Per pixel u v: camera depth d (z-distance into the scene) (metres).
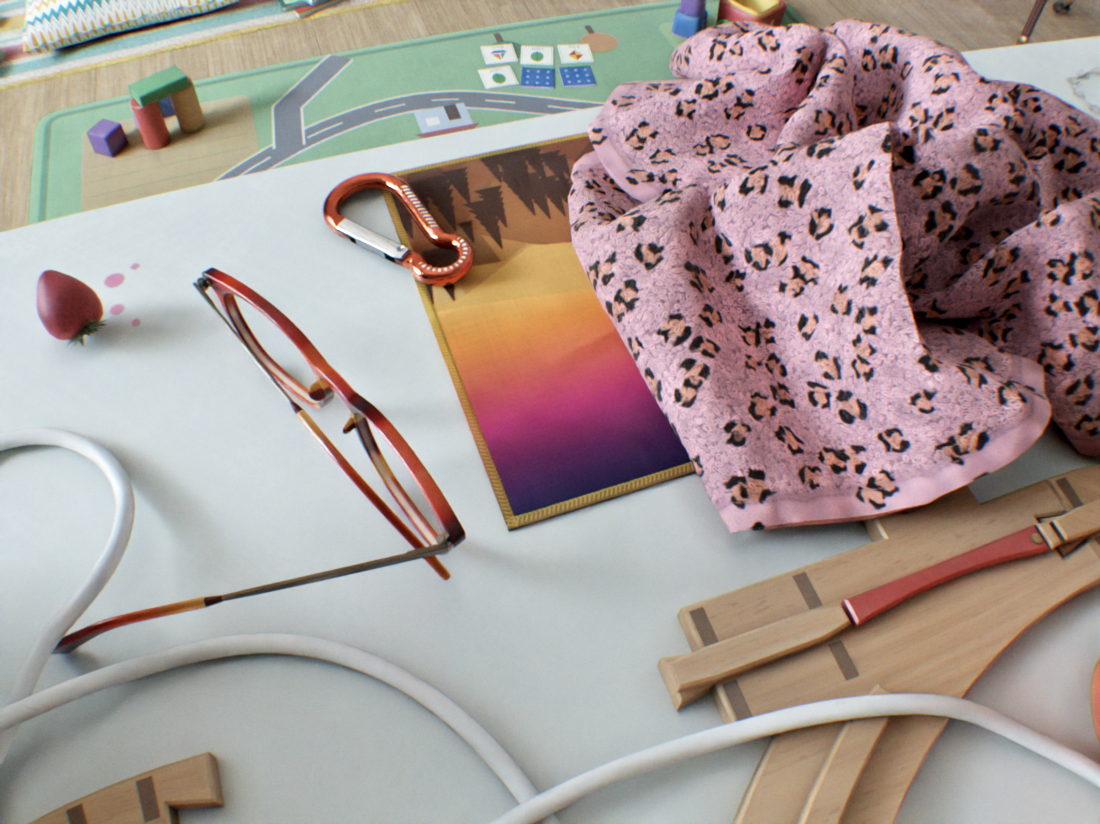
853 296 0.273
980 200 0.286
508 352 0.324
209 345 0.323
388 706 0.248
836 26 0.396
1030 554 0.270
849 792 0.224
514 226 0.363
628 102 0.412
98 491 0.285
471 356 0.322
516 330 0.330
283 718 0.244
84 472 0.289
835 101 0.344
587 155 0.378
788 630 0.251
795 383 0.298
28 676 0.230
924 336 0.308
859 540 0.285
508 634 0.262
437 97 1.356
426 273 0.336
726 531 0.285
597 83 1.392
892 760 0.234
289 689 0.249
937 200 0.283
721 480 0.275
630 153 0.370
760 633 0.250
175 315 0.331
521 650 0.260
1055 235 0.281
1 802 0.224
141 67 1.402
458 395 0.312
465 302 0.337
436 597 0.268
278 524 0.281
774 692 0.245
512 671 0.256
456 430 0.305
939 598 0.263
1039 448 0.309
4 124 1.310
